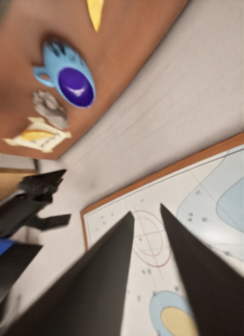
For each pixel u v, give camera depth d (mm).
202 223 238
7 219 205
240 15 278
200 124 276
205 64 291
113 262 61
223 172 229
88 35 278
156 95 344
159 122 328
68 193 537
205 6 312
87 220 416
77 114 407
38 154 527
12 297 605
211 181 236
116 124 420
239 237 216
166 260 267
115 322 55
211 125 266
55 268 500
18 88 311
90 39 282
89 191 463
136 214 313
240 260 215
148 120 348
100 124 469
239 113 249
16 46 264
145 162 337
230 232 220
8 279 180
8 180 643
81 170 508
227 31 283
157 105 338
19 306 568
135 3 278
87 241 402
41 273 538
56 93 336
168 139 308
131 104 391
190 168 255
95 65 316
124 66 344
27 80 303
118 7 271
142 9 287
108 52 308
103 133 455
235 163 224
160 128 324
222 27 288
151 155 329
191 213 247
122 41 305
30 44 265
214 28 295
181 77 314
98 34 282
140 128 361
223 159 231
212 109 270
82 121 439
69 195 531
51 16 250
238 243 216
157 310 273
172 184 270
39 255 569
